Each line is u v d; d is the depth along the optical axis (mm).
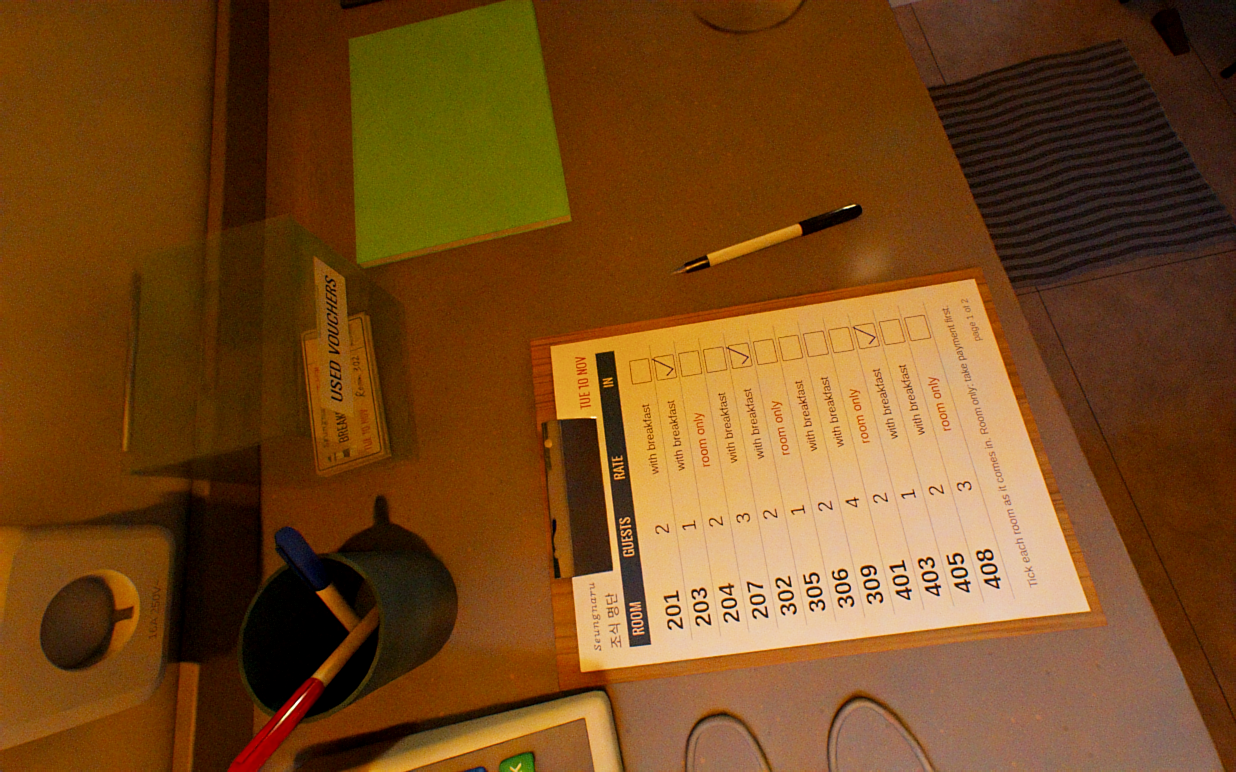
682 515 354
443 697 343
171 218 385
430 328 417
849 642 324
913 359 366
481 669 345
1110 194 1338
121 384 325
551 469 362
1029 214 1346
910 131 420
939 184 405
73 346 303
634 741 325
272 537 384
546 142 441
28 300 287
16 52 309
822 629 327
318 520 384
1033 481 337
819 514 345
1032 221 1340
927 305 376
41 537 236
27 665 223
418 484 384
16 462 268
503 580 359
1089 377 1228
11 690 216
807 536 342
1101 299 1274
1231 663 1054
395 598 284
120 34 377
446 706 341
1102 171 1356
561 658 339
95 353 314
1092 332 1255
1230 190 1314
